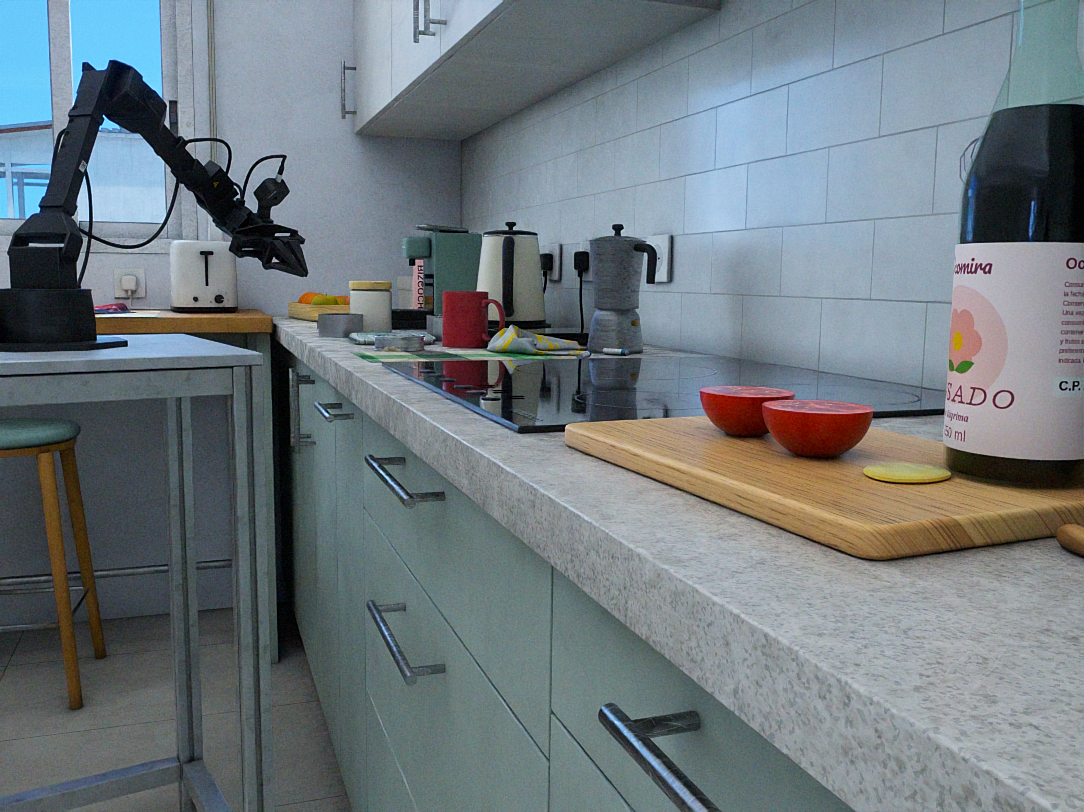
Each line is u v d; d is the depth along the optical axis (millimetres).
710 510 507
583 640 605
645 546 437
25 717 2195
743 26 1453
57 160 1378
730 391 654
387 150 2939
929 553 428
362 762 1513
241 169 2805
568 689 633
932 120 1087
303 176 2866
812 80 1296
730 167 1502
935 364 1096
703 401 651
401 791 1207
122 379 1194
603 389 1007
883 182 1169
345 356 1453
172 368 1244
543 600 674
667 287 1716
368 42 2619
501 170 2617
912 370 1132
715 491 519
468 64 1928
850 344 1238
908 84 1122
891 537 416
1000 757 245
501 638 774
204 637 2701
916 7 1105
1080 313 480
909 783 267
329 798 1875
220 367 1265
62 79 2631
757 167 1430
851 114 1222
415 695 1105
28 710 2230
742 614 350
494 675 796
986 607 359
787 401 603
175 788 1902
